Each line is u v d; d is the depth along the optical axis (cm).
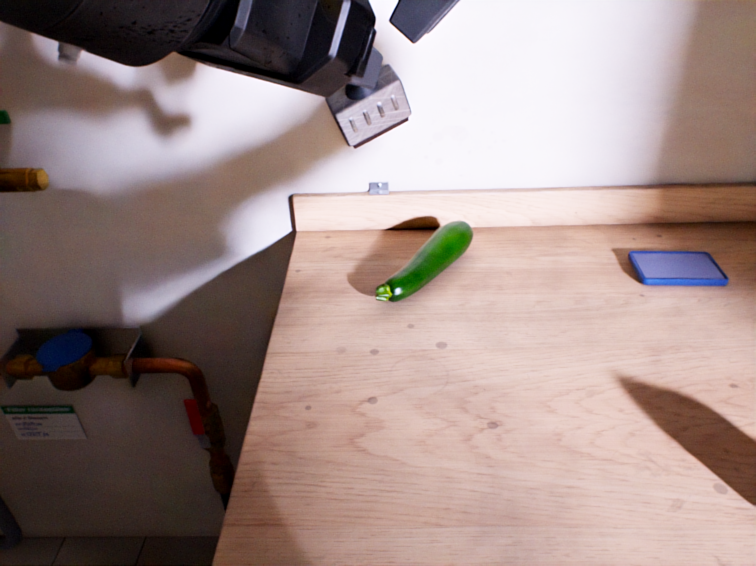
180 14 21.6
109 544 144.3
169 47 22.7
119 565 139.8
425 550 48.1
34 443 127.1
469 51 80.3
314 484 53.9
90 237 98.0
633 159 88.5
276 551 48.5
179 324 108.0
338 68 26.7
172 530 144.0
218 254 99.4
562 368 65.5
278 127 86.8
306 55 26.4
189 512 139.8
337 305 77.1
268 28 24.5
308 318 74.9
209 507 138.6
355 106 36.8
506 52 80.3
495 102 84.1
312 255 87.9
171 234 97.4
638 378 63.8
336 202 91.2
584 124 85.7
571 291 77.8
